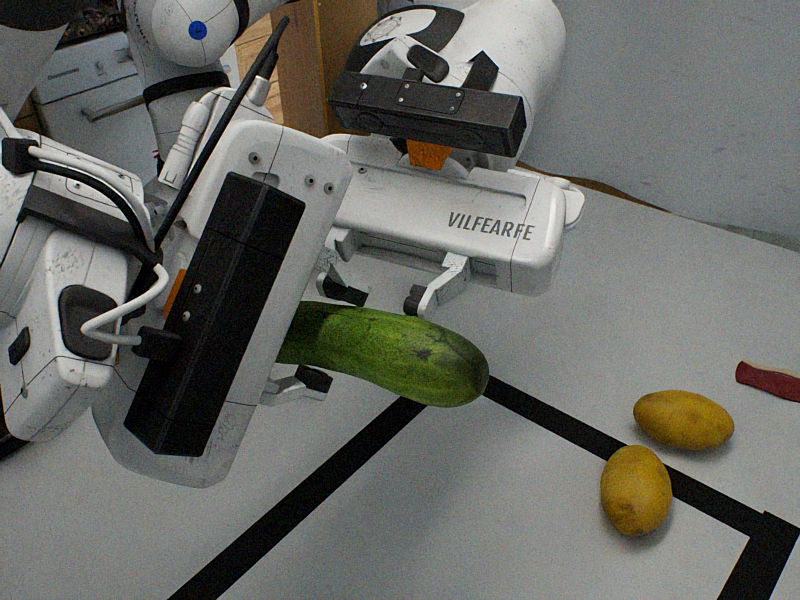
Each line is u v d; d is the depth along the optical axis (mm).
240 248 297
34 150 286
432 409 835
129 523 715
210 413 313
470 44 534
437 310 990
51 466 777
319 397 422
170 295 336
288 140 363
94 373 278
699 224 1163
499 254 431
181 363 301
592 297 1007
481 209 456
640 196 1231
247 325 312
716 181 1128
